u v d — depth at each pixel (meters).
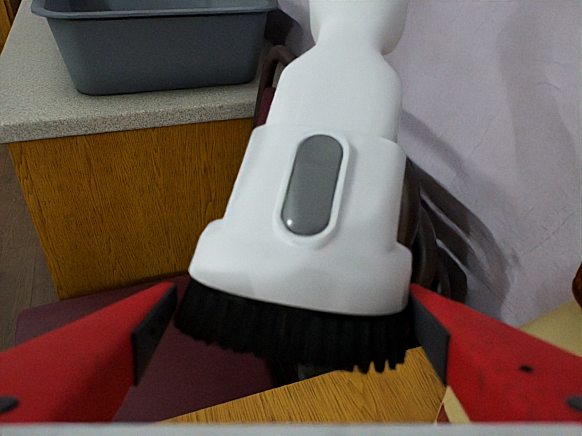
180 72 0.828
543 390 0.081
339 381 0.450
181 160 0.857
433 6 0.551
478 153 0.520
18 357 0.092
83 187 0.822
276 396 0.434
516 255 0.492
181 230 0.943
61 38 0.736
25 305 1.594
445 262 0.611
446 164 0.576
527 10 0.430
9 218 1.971
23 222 1.954
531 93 0.440
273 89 0.757
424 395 0.442
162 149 0.833
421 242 0.480
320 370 1.183
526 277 0.484
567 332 0.229
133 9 1.168
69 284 0.924
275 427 0.060
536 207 0.457
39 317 0.801
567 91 0.405
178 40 0.789
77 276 0.920
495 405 0.087
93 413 0.086
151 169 0.847
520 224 0.480
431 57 0.570
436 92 0.572
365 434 0.059
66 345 0.098
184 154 0.853
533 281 0.476
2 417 0.072
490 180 0.510
